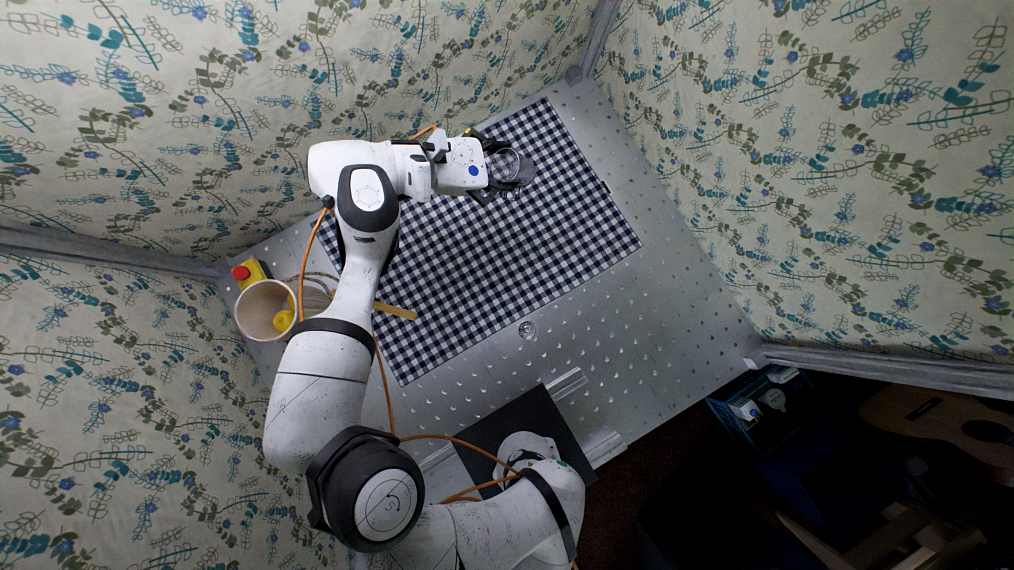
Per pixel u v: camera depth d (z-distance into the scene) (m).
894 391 1.563
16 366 0.498
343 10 0.532
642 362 0.973
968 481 1.330
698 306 0.990
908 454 1.691
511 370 0.966
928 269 0.544
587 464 0.899
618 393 0.963
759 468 1.687
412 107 0.814
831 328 0.758
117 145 0.536
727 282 0.987
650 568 1.513
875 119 0.508
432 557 0.419
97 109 0.478
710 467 1.698
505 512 0.507
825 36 0.510
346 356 0.421
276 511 0.767
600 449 0.909
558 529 0.511
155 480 0.583
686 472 1.694
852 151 0.554
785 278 0.799
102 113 0.486
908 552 1.443
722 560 1.356
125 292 0.713
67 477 0.485
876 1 0.446
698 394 0.966
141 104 0.502
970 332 0.538
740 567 1.315
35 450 0.470
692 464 1.698
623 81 0.942
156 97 0.504
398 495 0.364
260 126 0.642
